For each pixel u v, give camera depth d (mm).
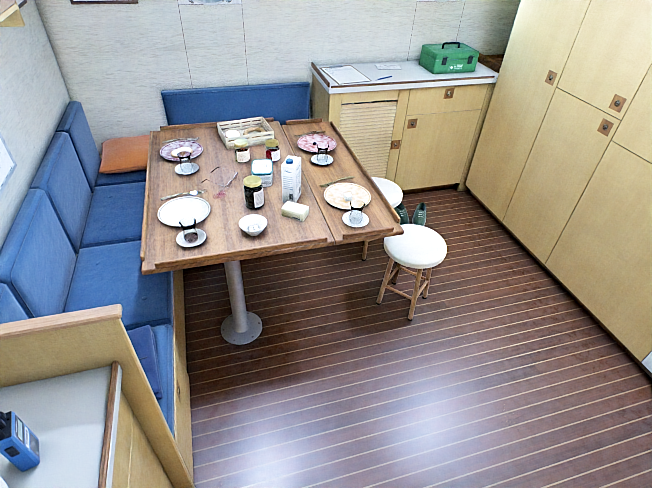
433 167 3075
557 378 2031
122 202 2220
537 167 2481
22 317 1366
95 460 820
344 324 2237
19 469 789
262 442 1741
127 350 967
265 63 2673
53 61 2295
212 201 1792
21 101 1810
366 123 2688
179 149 2097
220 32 2487
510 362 2091
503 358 2108
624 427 1851
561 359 2117
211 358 2043
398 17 2719
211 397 1886
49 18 2217
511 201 2747
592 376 2047
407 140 2856
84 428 867
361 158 2856
